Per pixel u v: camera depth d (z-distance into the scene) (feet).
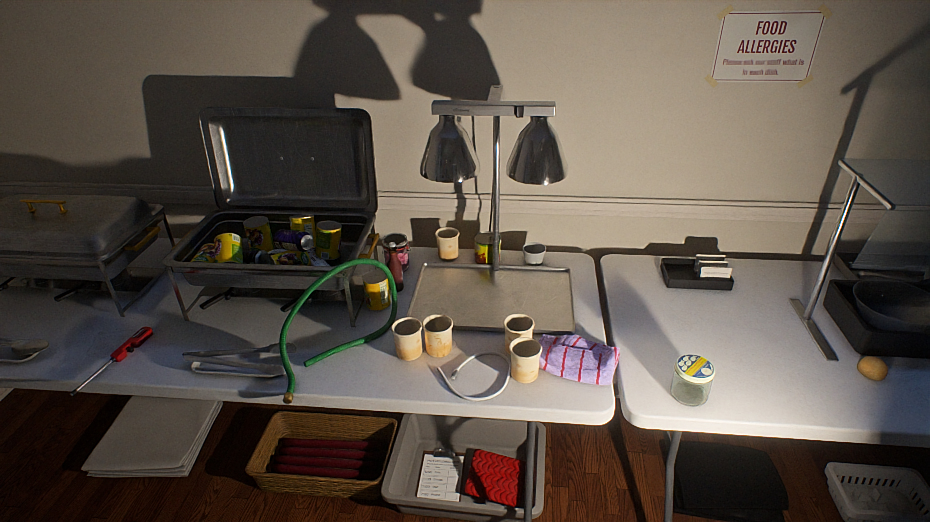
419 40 5.867
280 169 6.365
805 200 6.332
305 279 5.454
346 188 6.390
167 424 7.642
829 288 5.634
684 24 5.536
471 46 5.845
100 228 5.636
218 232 6.286
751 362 5.106
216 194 6.370
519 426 7.203
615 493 6.798
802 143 6.012
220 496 6.878
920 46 5.430
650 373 5.014
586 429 7.617
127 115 6.644
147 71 6.343
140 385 5.039
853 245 6.552
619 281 6.213
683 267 6.395
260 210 6.305
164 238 7.224
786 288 6.041
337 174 6.330
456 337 5.478
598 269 7.067
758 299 5.889
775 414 4.595
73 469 7.259
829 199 6.298
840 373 4.969
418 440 7.482
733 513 6.420
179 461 7.055
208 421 7.716
